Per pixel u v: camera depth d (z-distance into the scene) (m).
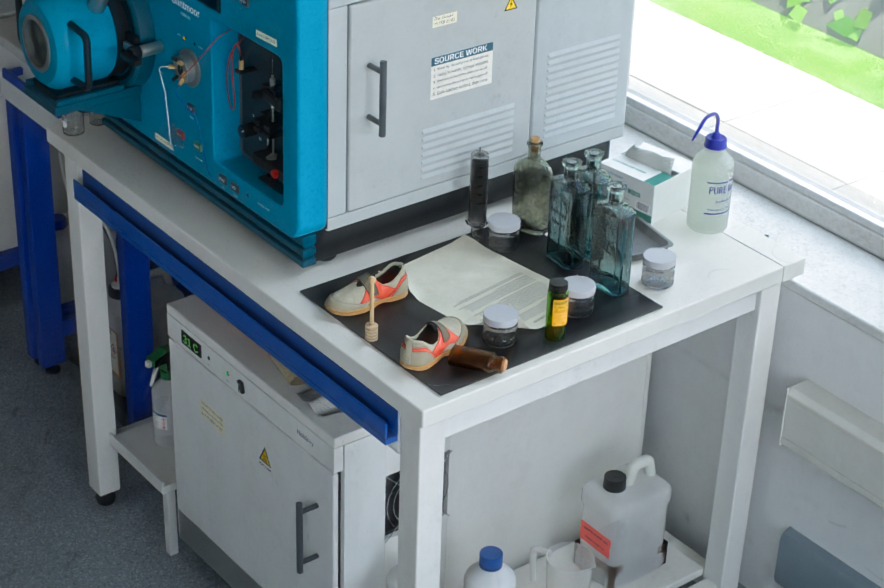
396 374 2.887
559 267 3.185
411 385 2.861
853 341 3.244
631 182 3.339
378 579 3.392
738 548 3.565
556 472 3.585
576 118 3.368
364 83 3.027
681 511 3.766
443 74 3.125
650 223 3.340
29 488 4.058
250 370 3.348
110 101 3.338
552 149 3.369
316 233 3.124
